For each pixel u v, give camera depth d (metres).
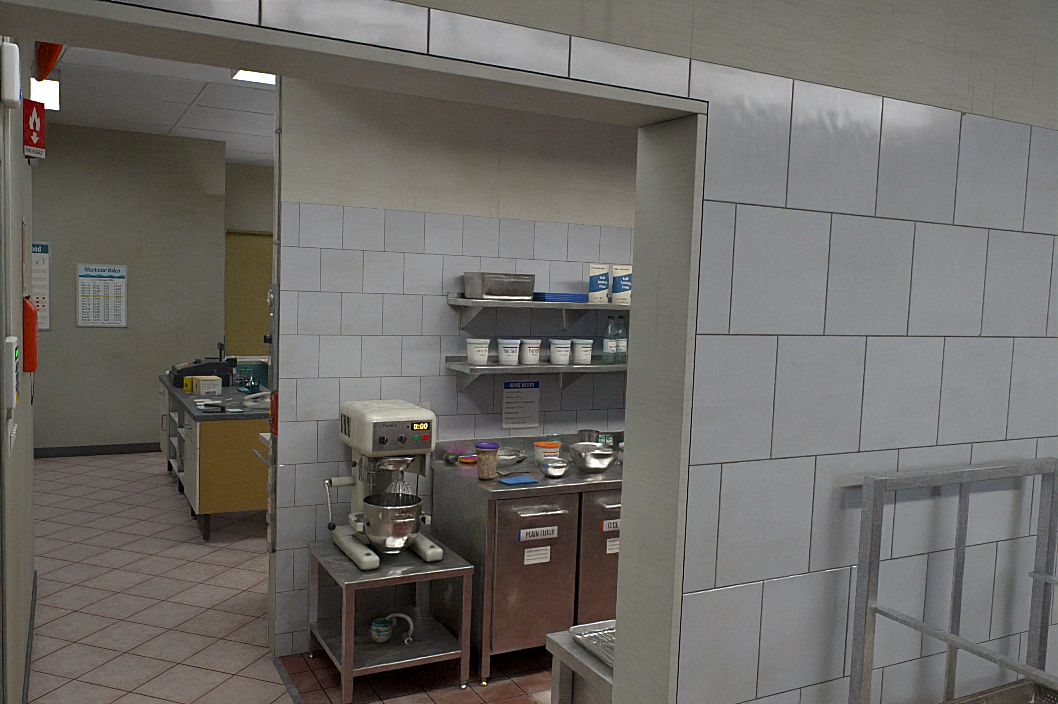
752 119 1.336
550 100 1.237
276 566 4.076
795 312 1.413
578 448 4.387
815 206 1.413
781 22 1.350
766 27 1.337
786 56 1.360
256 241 10.655
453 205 4.337
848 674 1.548
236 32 0.977
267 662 4.057
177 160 8.559
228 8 0.972
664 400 1.360
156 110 7.214
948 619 1.668
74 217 8.185
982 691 1.636
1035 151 1.667
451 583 4.177
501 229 4.469
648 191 1.395
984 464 1.598
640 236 1.415
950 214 1.569
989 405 1.669
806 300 1.422
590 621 4.104
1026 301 1.695
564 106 1.274
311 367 4.072
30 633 4.042
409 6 1.068
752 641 1.432
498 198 4.449
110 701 3.635
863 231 1.469
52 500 6.744
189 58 1.072
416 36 1.076
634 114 1.314
